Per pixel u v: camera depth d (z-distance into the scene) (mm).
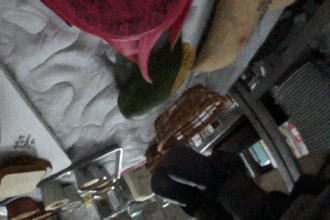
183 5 80
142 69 131
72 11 88
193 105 414
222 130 571
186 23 177
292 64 240
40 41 139
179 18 93
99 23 97
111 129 369
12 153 246
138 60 128
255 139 574
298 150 1832
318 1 186
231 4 125
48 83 191
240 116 470
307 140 294
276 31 311
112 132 383
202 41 218
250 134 612
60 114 253
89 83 222
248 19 132
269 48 373
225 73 335
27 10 106
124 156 566
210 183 57
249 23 137
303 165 514
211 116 408
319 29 133
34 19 116
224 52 190
